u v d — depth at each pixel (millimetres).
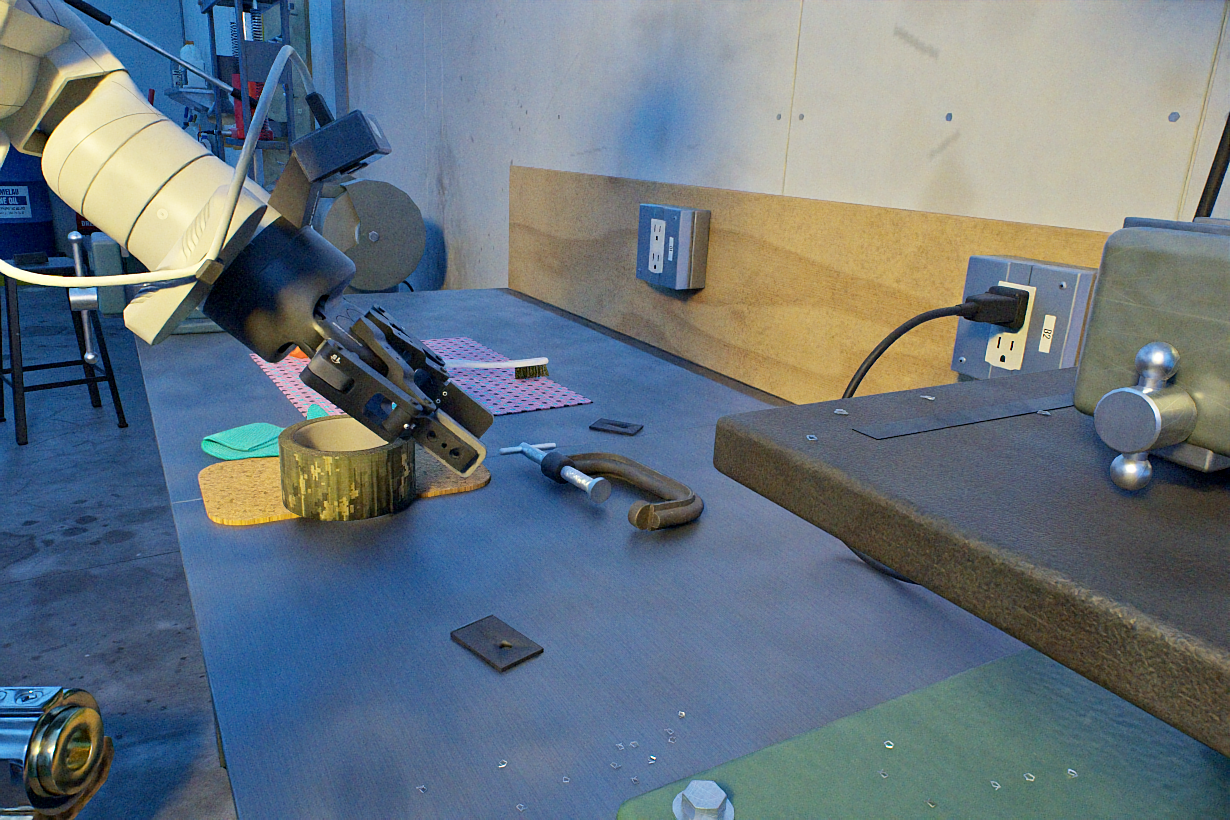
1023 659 478
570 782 412
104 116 436
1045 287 698
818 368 1005
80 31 465
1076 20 718
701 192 1163
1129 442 235
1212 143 641
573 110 1477
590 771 420
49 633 2087
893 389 911
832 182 976
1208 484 265
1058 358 695
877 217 904
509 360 1180
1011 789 378
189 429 860
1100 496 251
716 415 988
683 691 485
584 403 1006
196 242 410
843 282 956
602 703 471
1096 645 195
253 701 459
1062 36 730
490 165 1811
